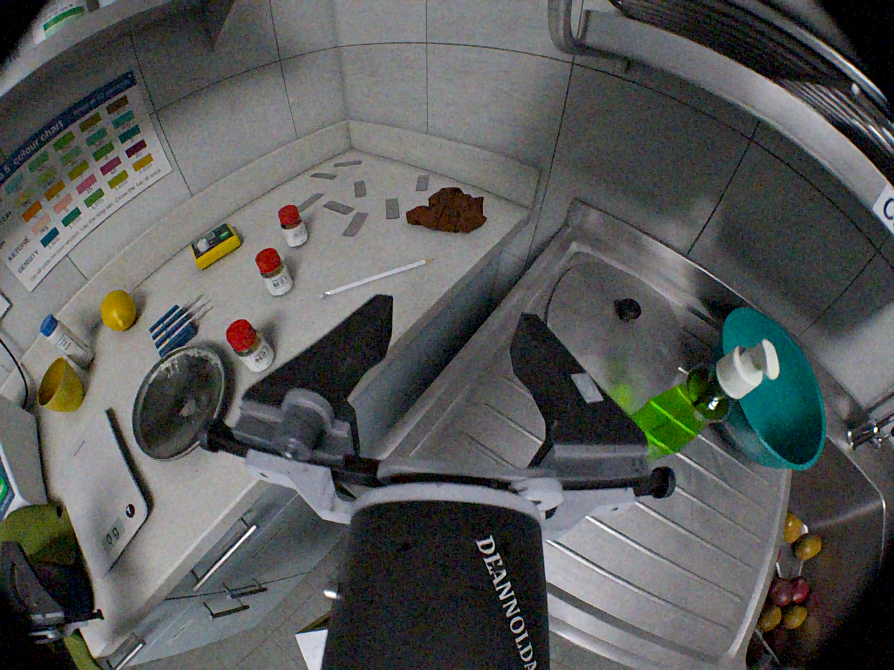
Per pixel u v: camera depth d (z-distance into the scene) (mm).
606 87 348
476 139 570
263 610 644
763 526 224
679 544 243
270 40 433
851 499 218
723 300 418
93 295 397
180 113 393
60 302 338
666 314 419
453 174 652
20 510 136
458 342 841
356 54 558
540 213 602
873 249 144
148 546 224
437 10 391
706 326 429
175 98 365
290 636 715
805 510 345
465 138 584
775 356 126
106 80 228
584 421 103
